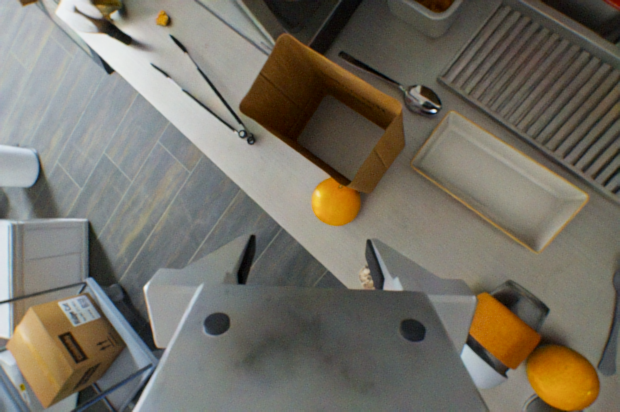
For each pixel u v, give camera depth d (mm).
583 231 415
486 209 446
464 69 454
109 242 1929
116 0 654
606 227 407
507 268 443
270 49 429
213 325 71
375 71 487
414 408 56
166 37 622
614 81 400
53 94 2076
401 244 487
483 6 449
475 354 377
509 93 428
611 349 404
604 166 404
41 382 1431
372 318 78
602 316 409
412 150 481
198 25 598
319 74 427
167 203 1790
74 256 1901
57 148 2067
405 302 84
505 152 427
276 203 551
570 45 411
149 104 1826
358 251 508
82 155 1996
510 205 438
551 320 427
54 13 898
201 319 75
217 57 586
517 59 425
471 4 454
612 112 393
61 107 2053
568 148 416
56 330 1448
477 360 376
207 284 87
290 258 1562
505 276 444
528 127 430
